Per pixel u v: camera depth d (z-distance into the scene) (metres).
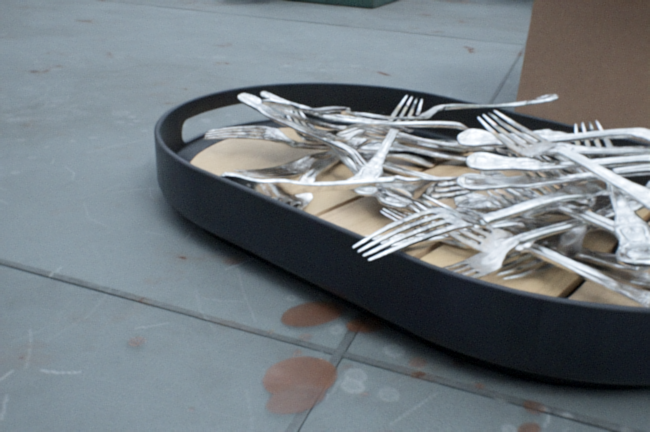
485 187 0.426
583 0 0.713
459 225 0.335
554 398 0.320
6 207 0.491
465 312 0.309
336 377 0.326
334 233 0.349
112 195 0.522
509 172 0.561
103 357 0.332
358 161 0.497
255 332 0.358
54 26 1.256
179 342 0.347
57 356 0.331
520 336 0.301
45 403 0.299
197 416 0.296
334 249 0.352
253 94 0.634
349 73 0.995
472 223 0.340
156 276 0.409
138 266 0.419
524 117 0.583
